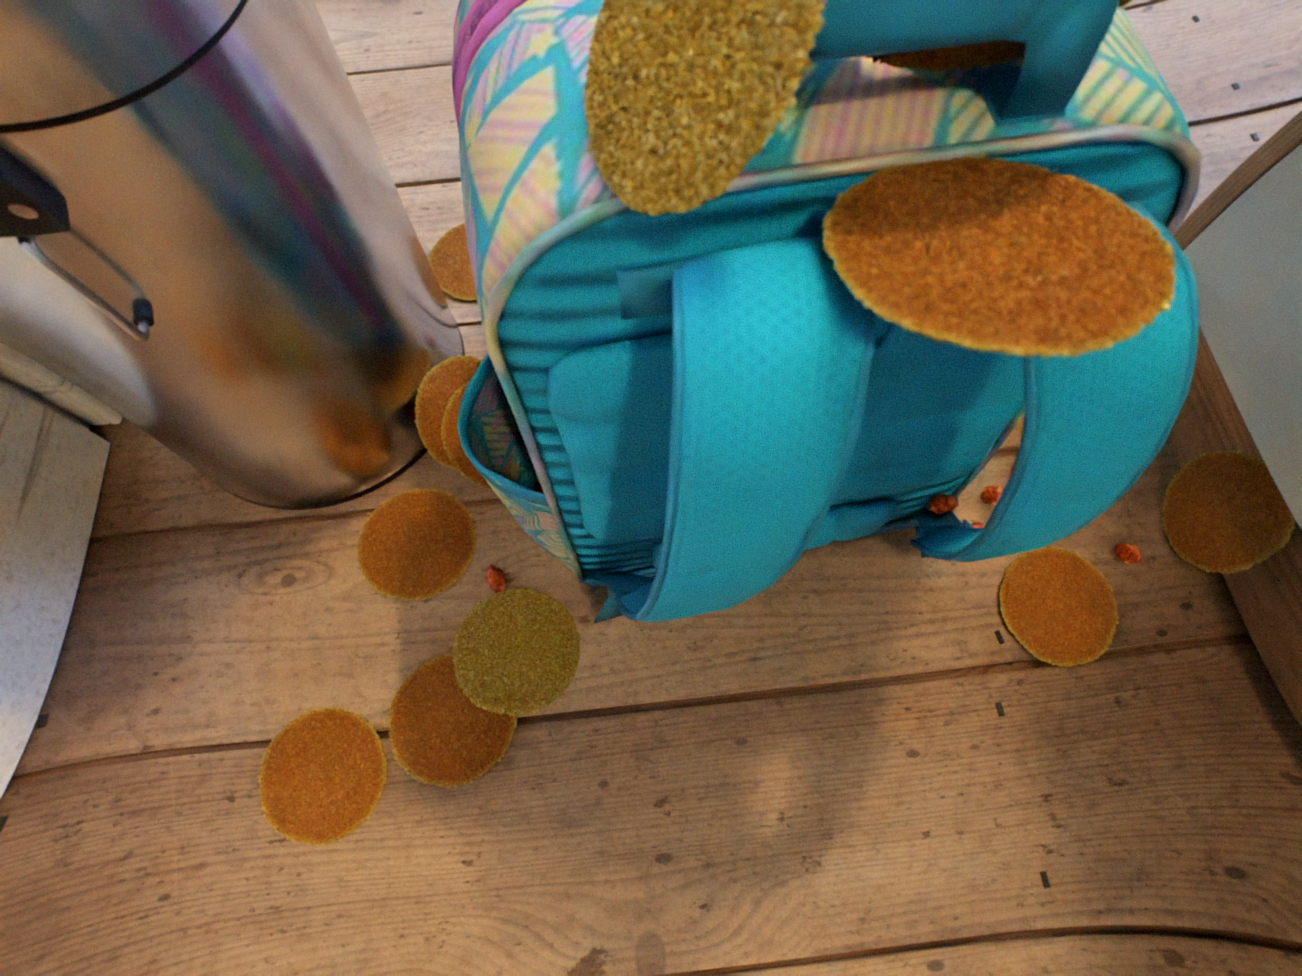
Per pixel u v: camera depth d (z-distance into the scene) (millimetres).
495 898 504
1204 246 549
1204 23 828
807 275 211
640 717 550
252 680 560
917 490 505
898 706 552
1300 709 541
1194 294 220
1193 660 563
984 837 516
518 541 602
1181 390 235
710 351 206
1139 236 203
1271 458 510
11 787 537
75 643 571
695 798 528
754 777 533
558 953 491
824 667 563
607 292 262
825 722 548
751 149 181
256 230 372
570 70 248
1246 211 515
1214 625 573
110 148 303
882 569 592
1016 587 581
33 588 550
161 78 299
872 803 526
